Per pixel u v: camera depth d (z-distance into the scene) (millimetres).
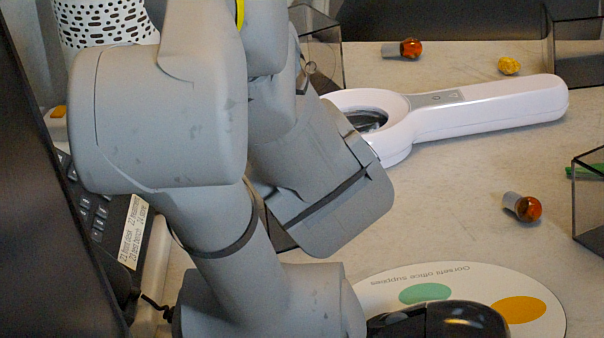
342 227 1107
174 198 724
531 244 1242
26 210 836
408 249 1259
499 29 2358
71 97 663
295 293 954
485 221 1287
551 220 1275
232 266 826
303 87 992
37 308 792
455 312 1090
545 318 1130
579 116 1454
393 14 2432
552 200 1307
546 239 1246
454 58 1619
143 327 1162
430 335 1082
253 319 925
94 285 947
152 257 1253
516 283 1182
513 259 1223
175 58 665
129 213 1284
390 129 1388
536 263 1213
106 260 1167
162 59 666
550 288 1175
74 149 662
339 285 969
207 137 654
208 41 673
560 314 1132
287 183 1041
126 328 991
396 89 1562
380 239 1280
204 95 655
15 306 751
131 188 673
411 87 1562
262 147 989
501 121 1430
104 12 1436
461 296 1175
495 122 1430
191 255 821
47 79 1542
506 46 1633
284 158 1006
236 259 819
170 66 663
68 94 665
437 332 1081
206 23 685
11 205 807
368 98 1467
